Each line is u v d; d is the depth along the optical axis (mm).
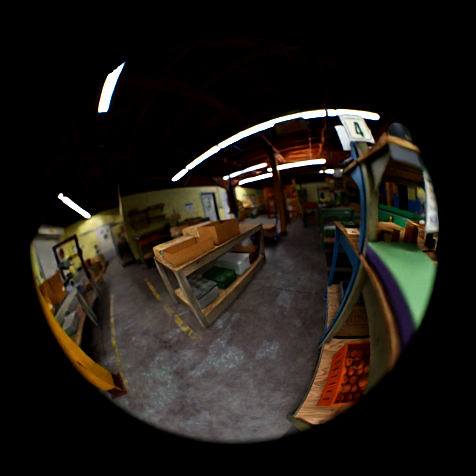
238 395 284
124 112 499
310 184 8603
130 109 526
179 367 501
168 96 686
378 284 128
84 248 3188
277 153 3311
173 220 4082
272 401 192
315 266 1568
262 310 1092
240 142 2976
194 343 775
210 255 1036
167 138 1864
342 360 168
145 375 306
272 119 1345
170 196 4080
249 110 1444
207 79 521
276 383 333
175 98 795
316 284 1207
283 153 3648
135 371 295
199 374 463
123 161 1783
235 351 681
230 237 1309
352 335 322
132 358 423
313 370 325
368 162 146
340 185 1656
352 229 505
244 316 1062
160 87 351
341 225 632
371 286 193
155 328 906
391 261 100
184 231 1465
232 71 450
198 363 567
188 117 1407
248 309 1149
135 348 559
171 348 687
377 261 152
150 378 298
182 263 846
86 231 3338
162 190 3771
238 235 1404
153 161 2637
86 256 3291
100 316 779
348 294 346
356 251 314
